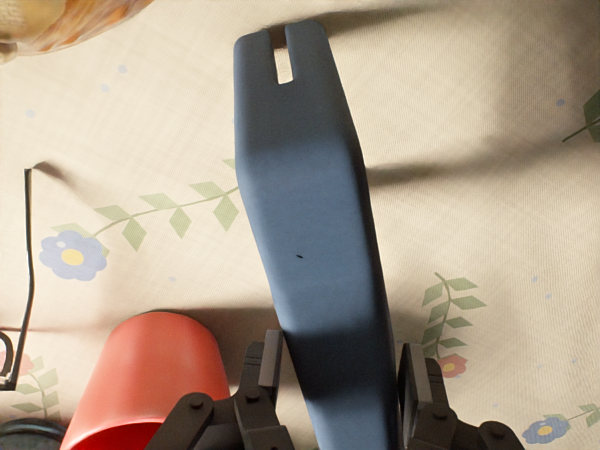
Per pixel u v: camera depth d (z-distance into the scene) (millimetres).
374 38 327
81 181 365
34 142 349
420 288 440
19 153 352
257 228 239
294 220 237
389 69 338
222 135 354
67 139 349
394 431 245
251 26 319
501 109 356
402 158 373
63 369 461
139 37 318
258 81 272
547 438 575
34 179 362
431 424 218
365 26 323
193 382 379
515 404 536
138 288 417
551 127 368
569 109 361
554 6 322
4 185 362
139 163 361
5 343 421
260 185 228
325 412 247
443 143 369
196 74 332
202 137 354
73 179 364
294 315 256
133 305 427
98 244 393
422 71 341
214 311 436
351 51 331
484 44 333
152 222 387
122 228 388
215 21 316
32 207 372
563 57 340
